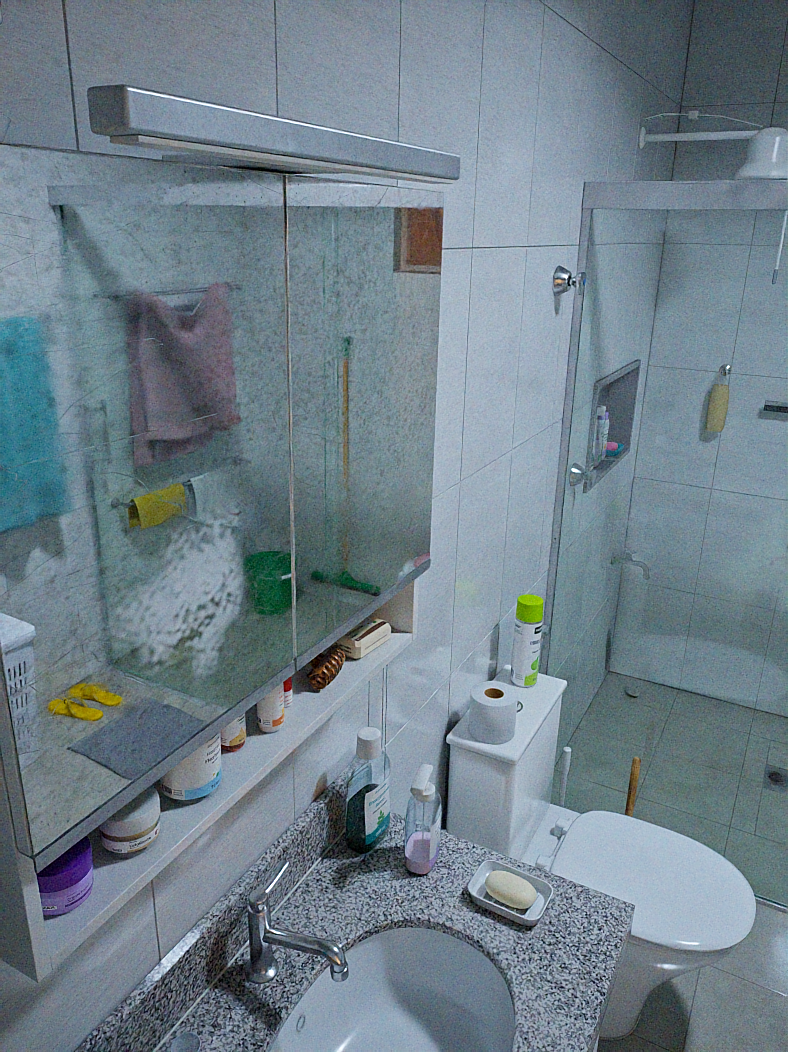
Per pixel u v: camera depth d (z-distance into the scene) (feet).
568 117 5.987
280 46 3.032
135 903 3.182
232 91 2.851
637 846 6.394
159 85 2.559
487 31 4.545
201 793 2.900
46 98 2.222
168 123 1.766
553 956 3.827
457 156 3.031
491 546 6.188
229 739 3.174
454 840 4.541
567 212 6.361
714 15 8.885
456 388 5.058
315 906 4.081
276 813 4.029
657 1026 6.528
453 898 4.147
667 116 8.783
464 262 4.827
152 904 3.279
